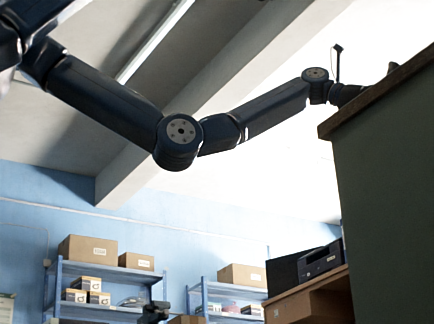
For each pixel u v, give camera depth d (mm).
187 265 6319
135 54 4598
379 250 1326
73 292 5369
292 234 7113
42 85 1724
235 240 6712
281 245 6979
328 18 3949
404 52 4762
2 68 1157
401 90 1361
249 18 4362
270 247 6869
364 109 1440
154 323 2971
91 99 1683
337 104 1855
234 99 4651
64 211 5915
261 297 6487
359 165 1423
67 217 5906
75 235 5539
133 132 1697
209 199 6740
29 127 5394
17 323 5328
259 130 1797
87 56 4628
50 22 1183
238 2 4224
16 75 4779
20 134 5481
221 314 5911
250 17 4354
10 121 5303
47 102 5095
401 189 1308
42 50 1699
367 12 4367
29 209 5760
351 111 1462
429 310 1195
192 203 6631
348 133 1472
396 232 1297
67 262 5394
